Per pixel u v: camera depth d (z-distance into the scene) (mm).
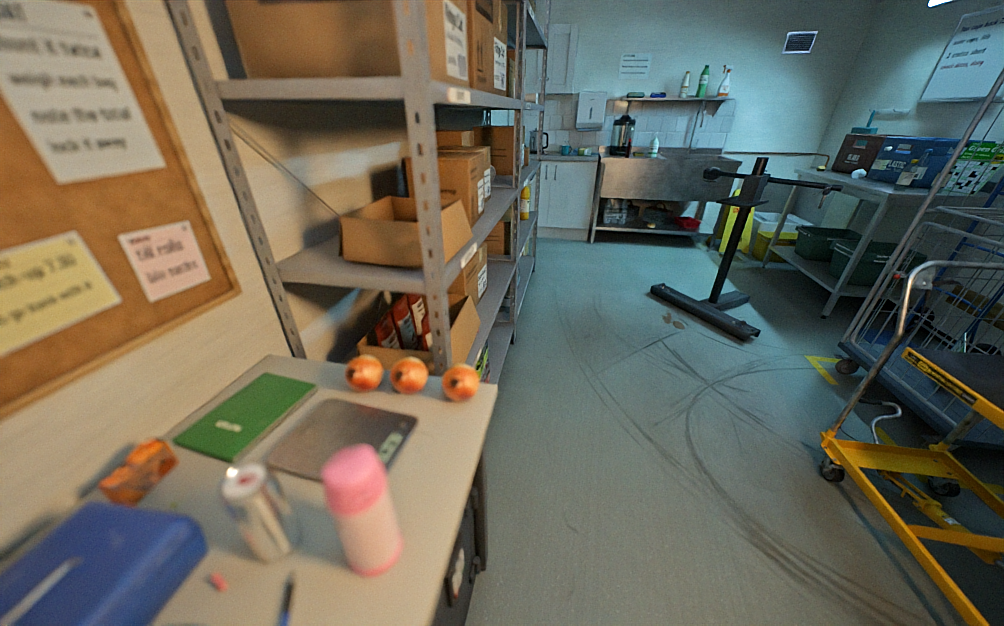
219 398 765
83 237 535
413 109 615
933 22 2566
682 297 2677
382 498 426
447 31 826
